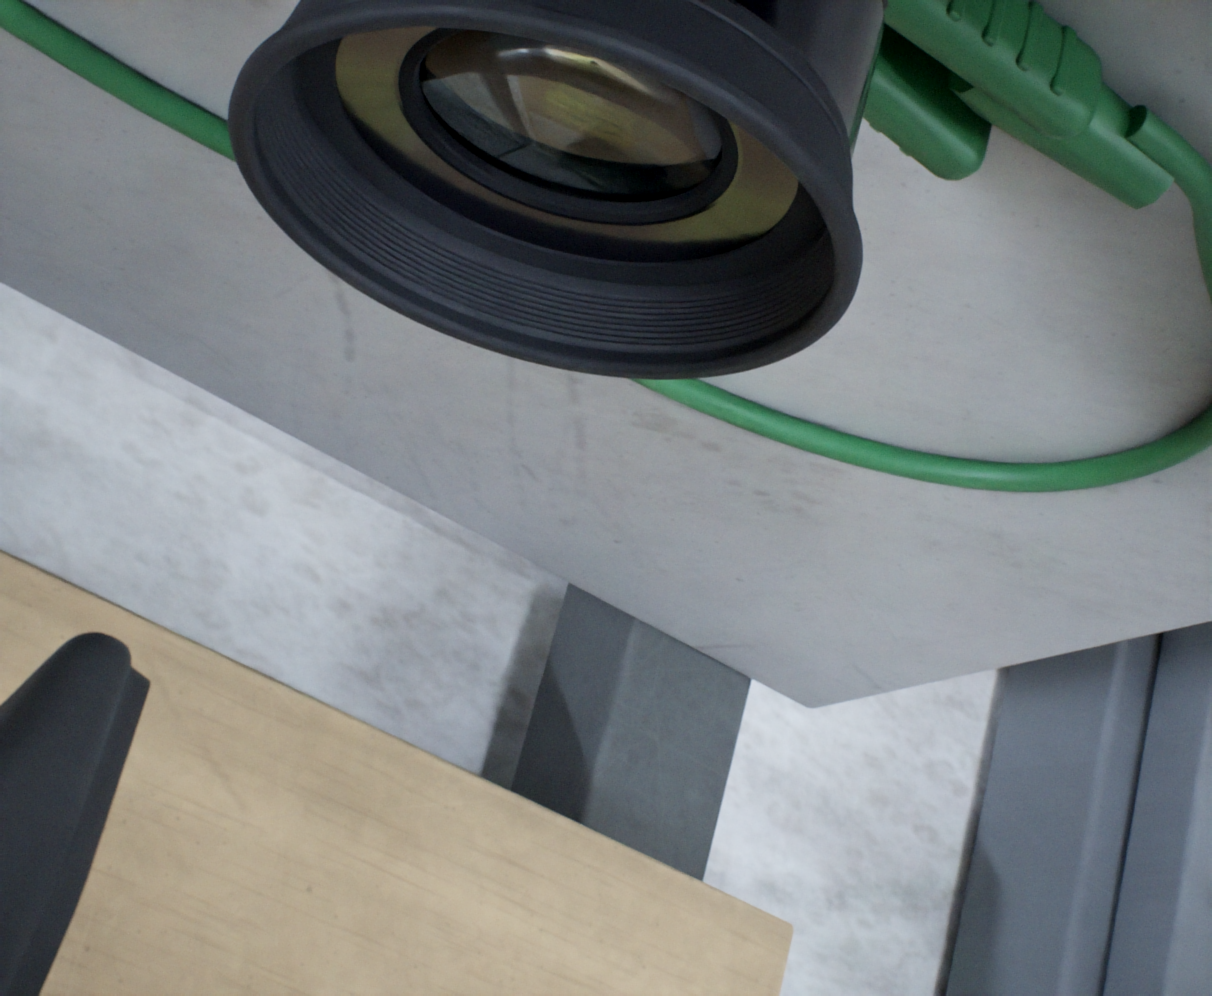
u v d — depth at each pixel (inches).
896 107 15.43
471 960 22.71
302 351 21.75
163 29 17.74
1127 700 29.65
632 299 11.78
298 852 21.92
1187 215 16.73
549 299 11.85
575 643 26.16
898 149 16.86
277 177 11.09
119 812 21.02
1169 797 28.76
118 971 20.71
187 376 22.77
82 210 20.43
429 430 22.54
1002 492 20.92
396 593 26.58
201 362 22.43
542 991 23.08
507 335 11.79
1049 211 17.08
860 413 20.30
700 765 25.47
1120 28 15.17
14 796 3.15
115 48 18.11
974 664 24.26
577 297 11.84
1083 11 15.11
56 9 17.84
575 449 22.17
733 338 11.43
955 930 30.18
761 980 24.58
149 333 22.16
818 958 28.86
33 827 3.13
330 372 21.98
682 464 21.92
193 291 21.24
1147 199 15.73
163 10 17.52
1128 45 15.29
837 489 21.62
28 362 24.67
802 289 11.07
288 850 21.87
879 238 17.90
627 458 22.07
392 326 20.92
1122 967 28.14
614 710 25.00
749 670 25.80
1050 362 18.86
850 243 10.23
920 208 17.43
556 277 11.86
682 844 25.12
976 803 30.84
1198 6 14.81
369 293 11.61
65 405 24.80
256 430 26.01
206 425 25.68
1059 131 15.17
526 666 27.36
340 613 26.13
